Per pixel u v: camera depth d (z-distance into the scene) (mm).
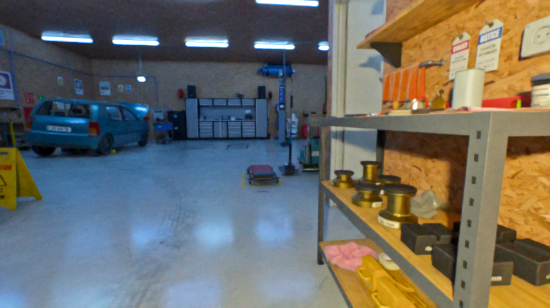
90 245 1748
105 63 11261
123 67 11369
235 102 11895
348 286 1102
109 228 2026
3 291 1294
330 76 2472
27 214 2347
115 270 1453
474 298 439
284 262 1541
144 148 8139
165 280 1360
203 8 6214
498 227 687
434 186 1060
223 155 6438
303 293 1258
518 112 402
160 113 11468
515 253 557
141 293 1257
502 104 717
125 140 7457
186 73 11725
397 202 817
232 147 8418
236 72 11986
